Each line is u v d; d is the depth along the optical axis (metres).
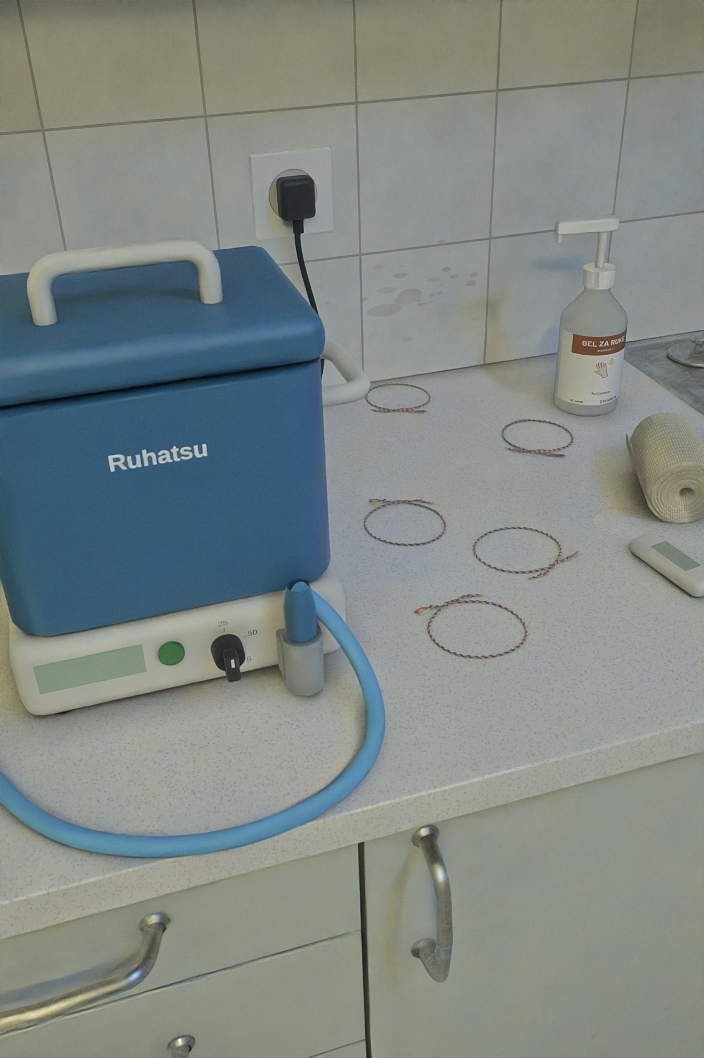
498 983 0.816
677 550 0.792
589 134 1.049
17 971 0.639
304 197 0.967
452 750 0.635
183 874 0.579
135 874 0.567
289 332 0.573
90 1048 0.702
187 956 0.681
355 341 1.092
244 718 0.666
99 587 0.622
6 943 0.623
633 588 0.776
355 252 1.040
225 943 0.686
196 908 0.659
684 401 1.056
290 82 0.935
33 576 0.606
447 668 0.703
